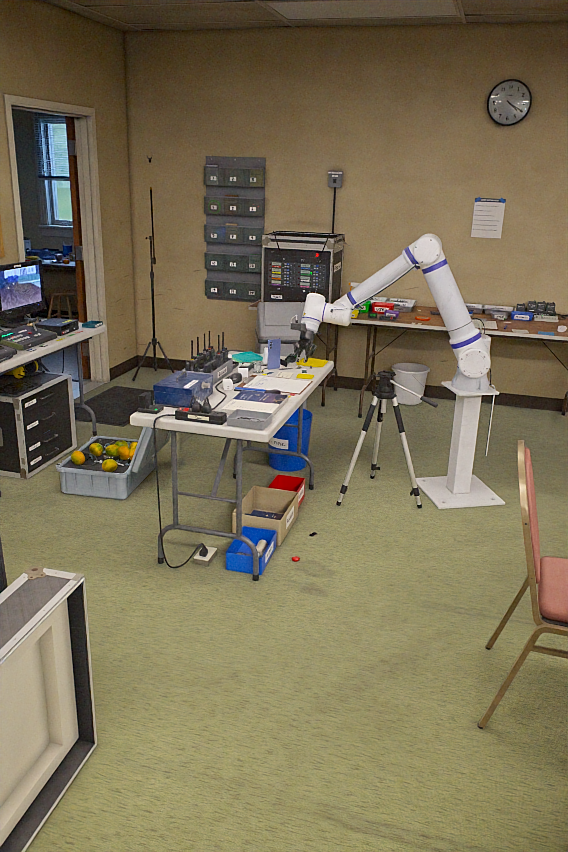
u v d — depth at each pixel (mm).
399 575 3274
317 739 2319
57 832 1972
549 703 2507
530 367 5575
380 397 3819
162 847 1938
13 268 4413
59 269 7391
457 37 5007
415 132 5274
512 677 2297
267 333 4902
